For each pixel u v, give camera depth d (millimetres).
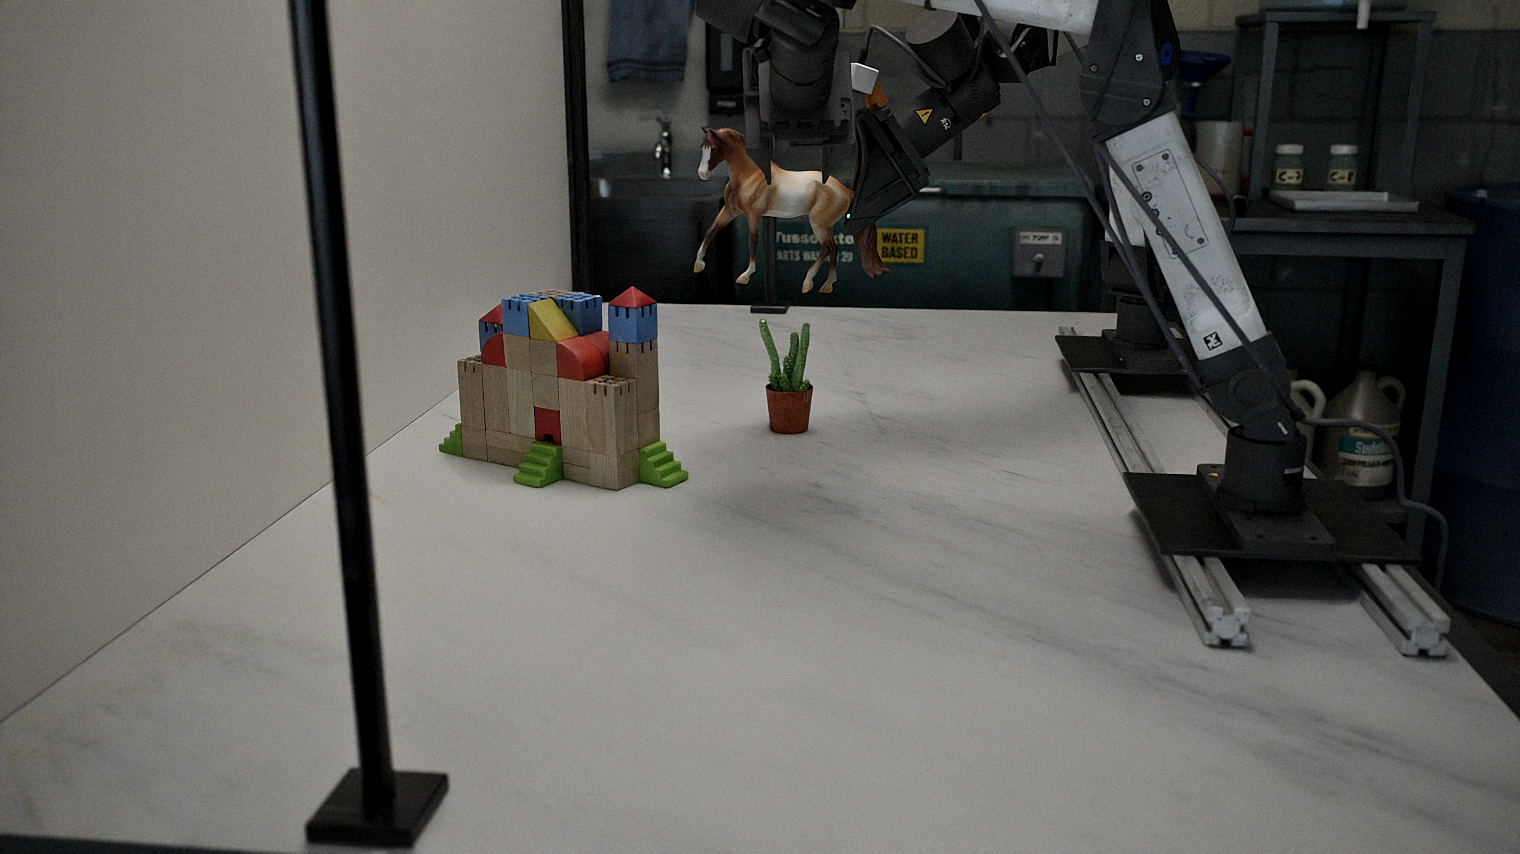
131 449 964
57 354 877
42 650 870
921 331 2007
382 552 1116
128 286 954
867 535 1155
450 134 1608
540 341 1281
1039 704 854
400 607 1005
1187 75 3004
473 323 1715
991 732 819
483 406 1348
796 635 956
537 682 885
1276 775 770
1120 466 1321
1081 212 2659
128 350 956
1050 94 3182
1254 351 985
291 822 723
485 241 1753
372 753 709
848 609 1001
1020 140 3223
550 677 892
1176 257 1051
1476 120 3055
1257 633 959
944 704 854
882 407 1575
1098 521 1189
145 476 983
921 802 742
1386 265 3170
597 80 3335
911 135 1346
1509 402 2692
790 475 1320
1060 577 1062
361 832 698
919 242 2719
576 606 1007
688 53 3282
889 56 3216
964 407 1574
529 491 1272
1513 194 2911
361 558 680
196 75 1036
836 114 1186
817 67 1111
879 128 1336
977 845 702
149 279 980
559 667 906
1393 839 707
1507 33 2996
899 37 3201
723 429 1482
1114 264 1646
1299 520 1058
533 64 1949
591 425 1269
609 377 1278
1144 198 1046
